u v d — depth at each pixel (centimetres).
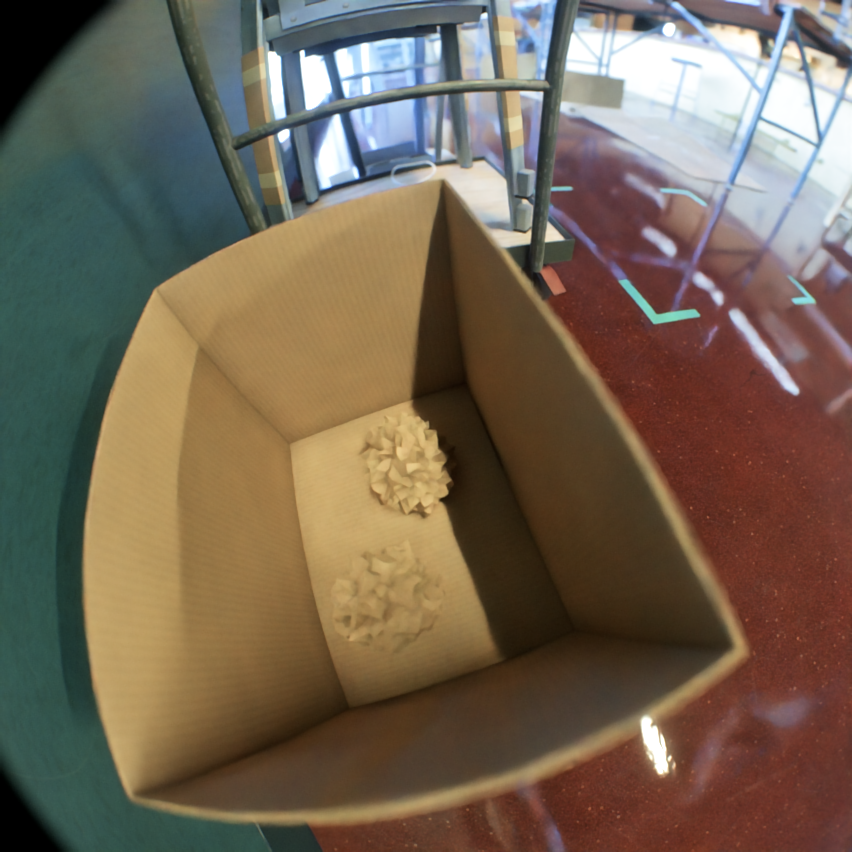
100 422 20.5
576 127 153.4
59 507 13.1
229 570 24.8
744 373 63.2
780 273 87.0
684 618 14.2
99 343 20.4
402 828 26.4
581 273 73.8
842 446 56.9
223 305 26.6
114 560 11.8
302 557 41.3
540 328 19.3
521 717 14.6
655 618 17.3
